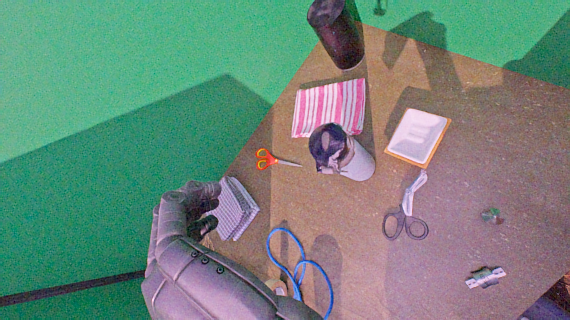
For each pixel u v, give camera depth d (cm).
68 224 61.5
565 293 85.6
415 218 52.1
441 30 53.0
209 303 9.7
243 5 57.2
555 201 42.1
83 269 73.1
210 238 84.8
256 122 83.8
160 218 13.0
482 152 49.2
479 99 51.7
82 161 54.7
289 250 67.2
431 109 56.3
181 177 76.6
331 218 63.0
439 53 58.4
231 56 63.0
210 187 17.0
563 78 43.2
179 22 50.8
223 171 87.8
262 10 61.0
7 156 45.6
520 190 44.8
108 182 61.7
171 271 10.5
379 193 58.1
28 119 44.4
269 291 10.2
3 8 35.2
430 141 51.6
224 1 54.0
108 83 49.1
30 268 61.9
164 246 11.3
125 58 48.4
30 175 49.8
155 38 49.7
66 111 47.3
